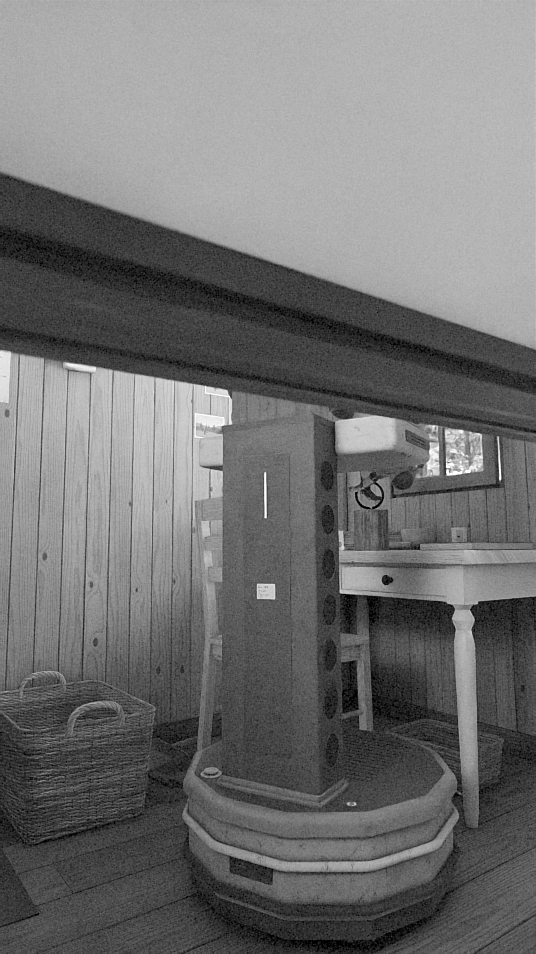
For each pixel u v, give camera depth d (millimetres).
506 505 2363
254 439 1369
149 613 2422
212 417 2681
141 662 2382
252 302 250
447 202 209
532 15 136
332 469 1361
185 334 222
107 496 2369
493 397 332
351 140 177
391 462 1497
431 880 1227
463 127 172
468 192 203
